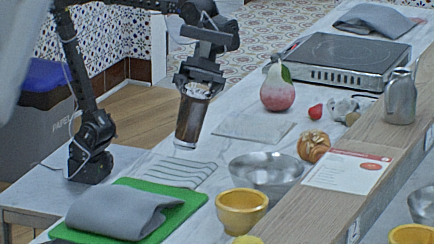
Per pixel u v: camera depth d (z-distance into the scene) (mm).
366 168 2721
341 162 2750
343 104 3312
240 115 3357
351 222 2512
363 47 3699
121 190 2786
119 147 3638
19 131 4930
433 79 3249
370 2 4355
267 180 2936
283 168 2927
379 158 2771
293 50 3684
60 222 2747
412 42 3950
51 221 3246
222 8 7319
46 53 5429
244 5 7377
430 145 3140
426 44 3932
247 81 3614
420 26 4104
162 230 2713
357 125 2955
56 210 3253
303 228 2458
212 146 3172
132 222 2662
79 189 3372
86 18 5696
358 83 3519
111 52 5970
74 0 3204
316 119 3316
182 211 2800
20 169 5007
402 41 3959
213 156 3114
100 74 5903
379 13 4080
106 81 5969
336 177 2677
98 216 2685
